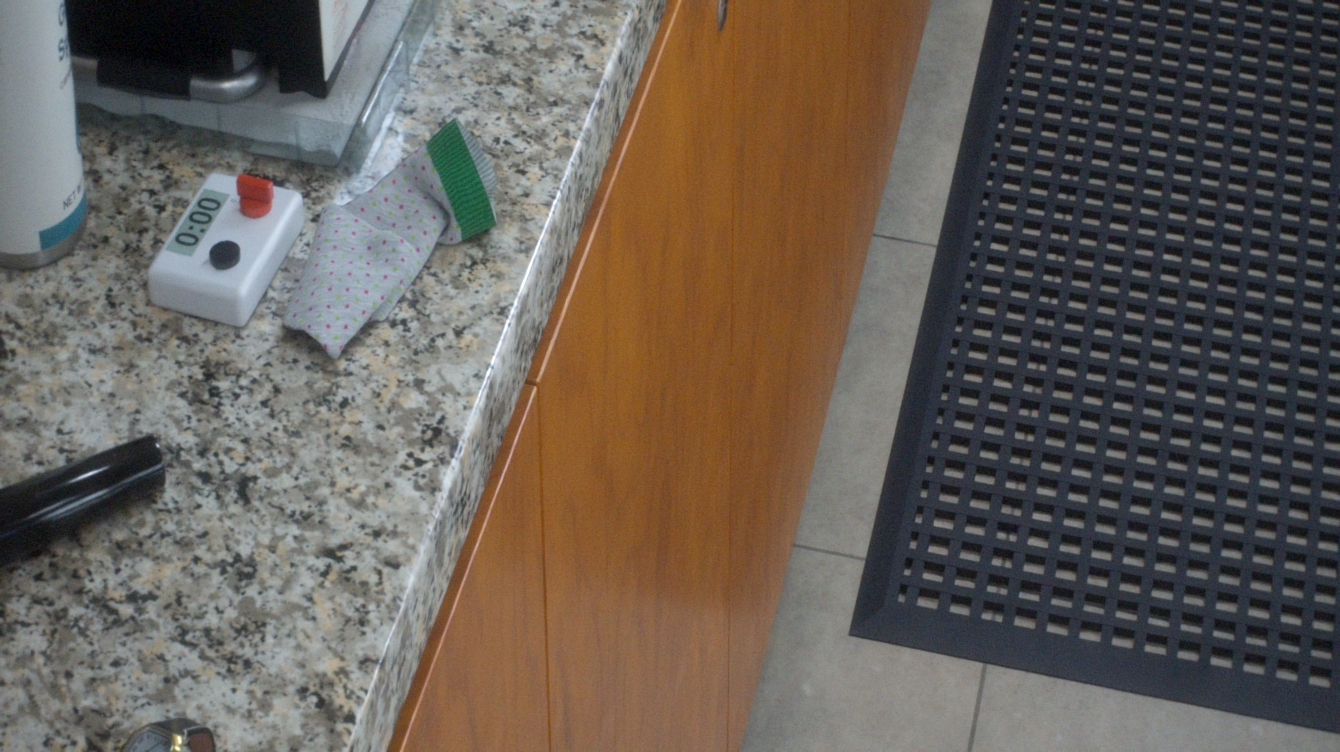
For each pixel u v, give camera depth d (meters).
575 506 1.690
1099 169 3.218
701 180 1.976
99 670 1.292
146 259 1.511
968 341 2.999
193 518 1.365
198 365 1.448
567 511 1.670
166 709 1.274
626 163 1.727
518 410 1.546
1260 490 2.828
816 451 2.715
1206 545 2.785
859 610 2.720
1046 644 2.678
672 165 1.868
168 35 1.612
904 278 3.092
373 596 1.326
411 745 1.382
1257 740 2.597
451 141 1.514
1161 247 3.115
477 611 1.484
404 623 1.326
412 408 1.423
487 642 1.512
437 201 1.522
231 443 1.404
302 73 1.599
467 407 1.423
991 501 2.821
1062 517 2.803
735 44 2.049
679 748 2.140
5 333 1.468
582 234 1.658
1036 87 3.342
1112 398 2.932
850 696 2.644
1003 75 3.353
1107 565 2.753
